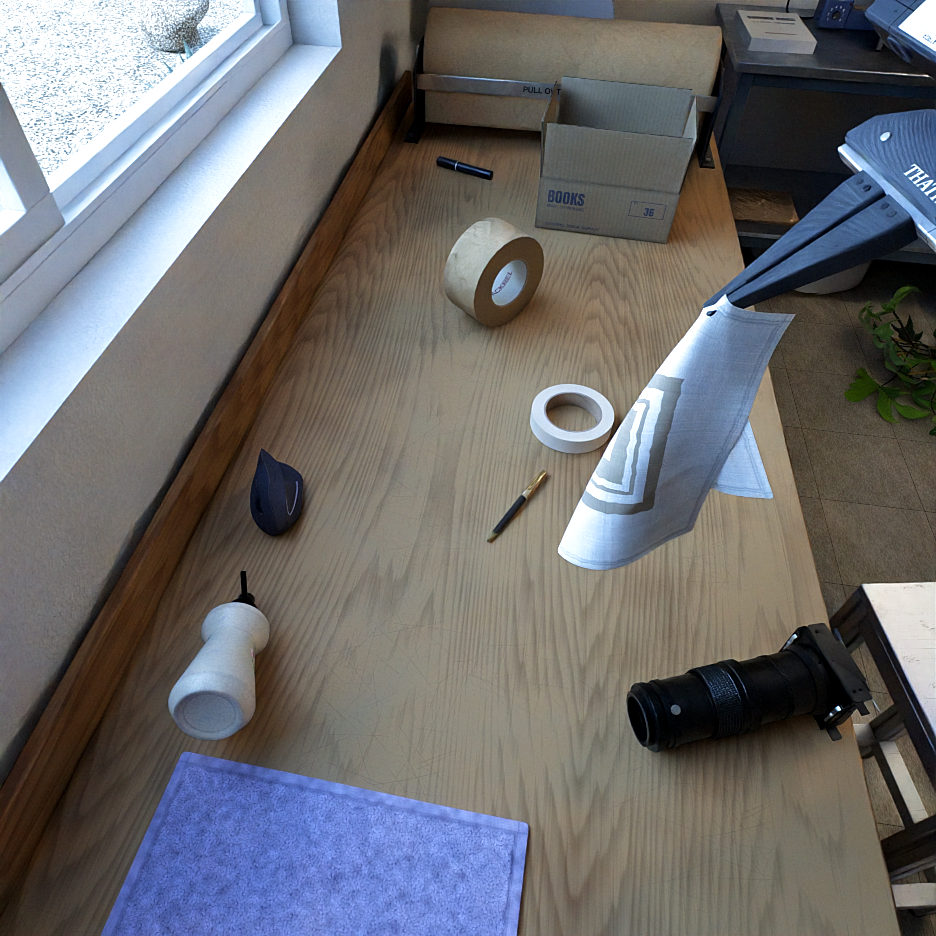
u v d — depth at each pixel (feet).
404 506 2.770
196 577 2.526
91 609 2.213
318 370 3.313
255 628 2.213
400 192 4.520
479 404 3.180
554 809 2.026
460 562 2.597
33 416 1.916
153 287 2.342
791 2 7.981
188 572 2.539
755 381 1.560
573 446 2.951
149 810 1.998
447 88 4.748
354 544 2.640
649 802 2.045
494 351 3.441
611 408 3.067
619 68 4.555
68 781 2.035
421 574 2.557
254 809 1.994
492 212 4.372
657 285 3.866
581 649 2.370
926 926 4.344
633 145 3.739
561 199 4.085
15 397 1.965
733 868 1.934
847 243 1.278
